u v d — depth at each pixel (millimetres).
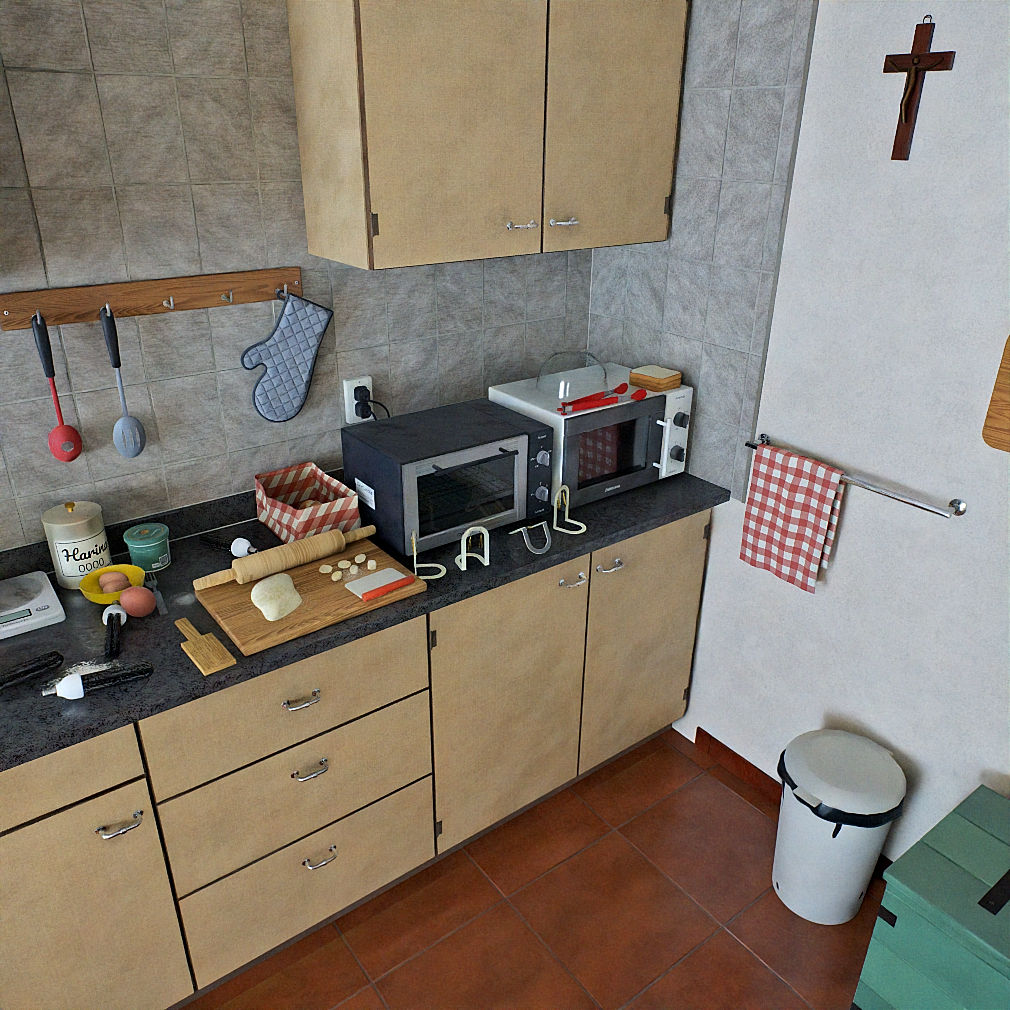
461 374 2303
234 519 2017
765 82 1862
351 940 1972
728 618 2361
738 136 1951
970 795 1740
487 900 2077
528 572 1861
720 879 2141
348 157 1656
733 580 2310
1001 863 1580
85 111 1563
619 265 2364
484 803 2112
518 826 2296
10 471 1699
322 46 1631
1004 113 1500
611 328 2453
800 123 1817
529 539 1963
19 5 1451
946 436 1730
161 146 1660
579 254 2410
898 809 1861
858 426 1887
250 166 1775
